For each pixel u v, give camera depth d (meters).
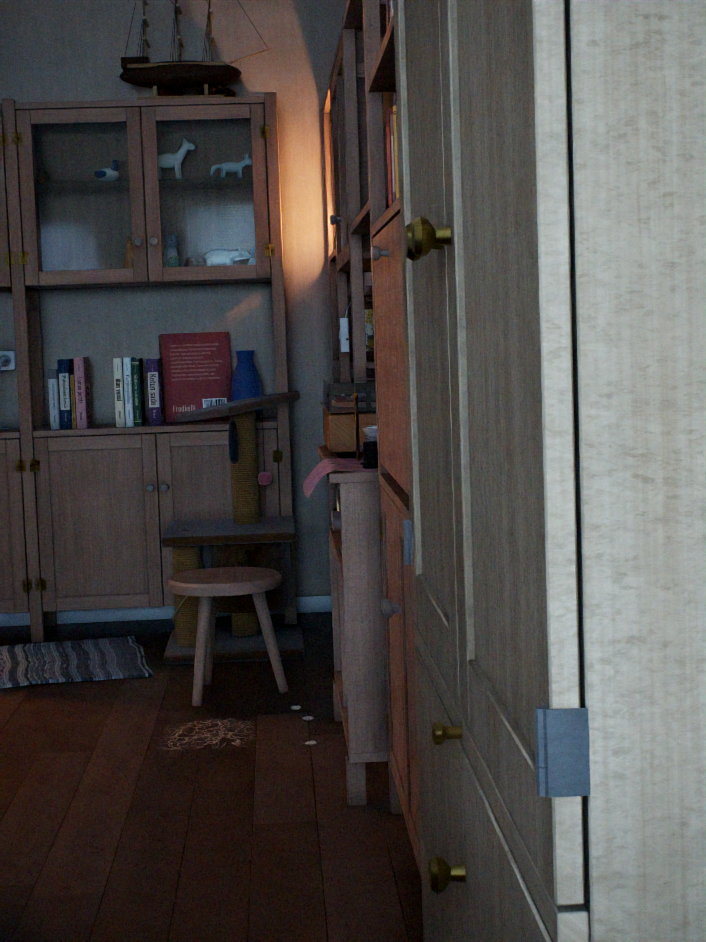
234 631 4.910
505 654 0.959
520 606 0.891
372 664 3.136
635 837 0.776
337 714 3.884
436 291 1.277
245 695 4.210
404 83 1.471
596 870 0.776
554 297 0.752
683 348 0.756
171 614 5.399
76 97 5.237
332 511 3.644
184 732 3.836
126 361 5.044
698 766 0.775
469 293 1.065
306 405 5.368
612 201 0.748
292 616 5.096
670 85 0.745
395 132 2.798
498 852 0.984
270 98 4.948
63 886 2.780
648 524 0.763
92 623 5.368
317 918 2.585
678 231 0.751
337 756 3.569
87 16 5.216
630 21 0.741
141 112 4.931
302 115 5.282
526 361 0.799
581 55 0.741
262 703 4.111
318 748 3.644
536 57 0.742
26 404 4.990
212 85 5.007
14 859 2.936
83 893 2.742
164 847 2.973
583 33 0.740
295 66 5.267
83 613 5.382
